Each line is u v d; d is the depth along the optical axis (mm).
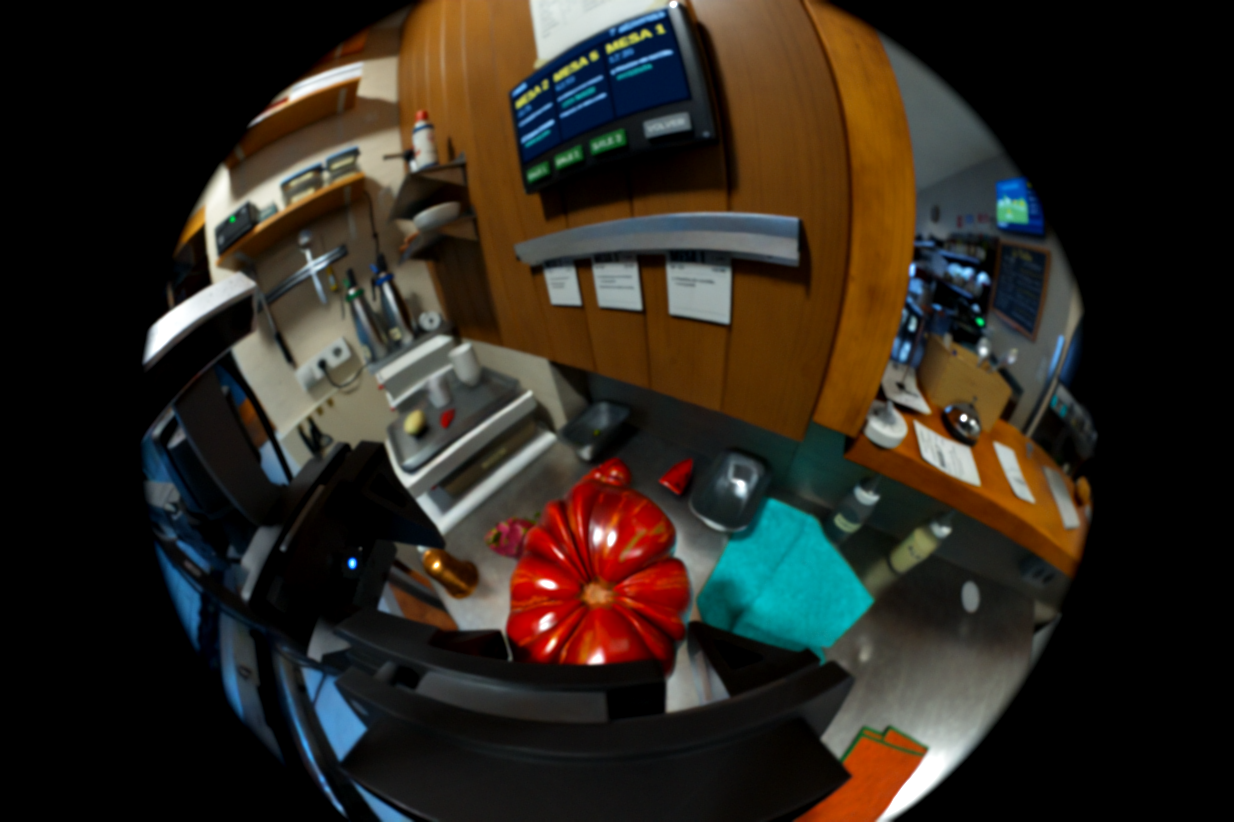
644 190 238
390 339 765
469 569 413
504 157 292
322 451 616
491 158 304
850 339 192
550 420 772
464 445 550
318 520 62
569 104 162
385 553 109
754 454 476
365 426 754
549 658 69
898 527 325
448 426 573
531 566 102
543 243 353
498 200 370
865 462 253
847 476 373
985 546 155
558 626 79
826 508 428
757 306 253
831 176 117
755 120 117
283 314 371
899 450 212
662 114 139
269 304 306
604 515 107
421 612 1061
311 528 56
